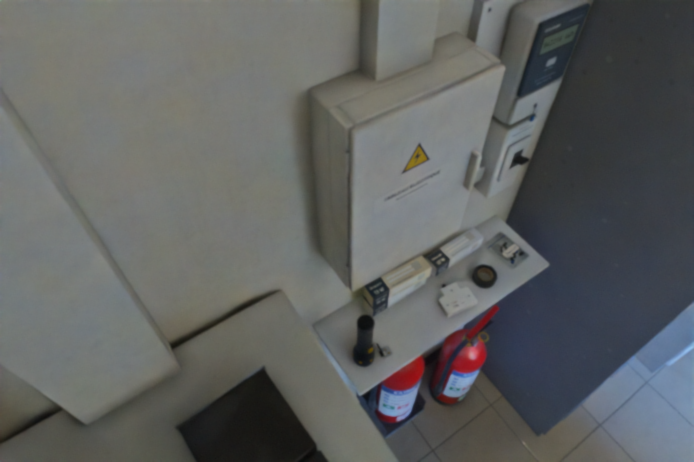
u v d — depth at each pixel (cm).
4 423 74.9
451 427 186.4
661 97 88.5
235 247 79.2
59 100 47.7
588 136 105.9
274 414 70.8
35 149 45.1
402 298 118.9
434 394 182.9
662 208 98.3
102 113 51.2
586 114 103.8
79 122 50.4
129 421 76.1
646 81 89.6
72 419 76.2
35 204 45.9
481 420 188.1
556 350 150.2
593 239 117.7
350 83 65.8
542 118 113.0
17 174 43.0
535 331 155.4
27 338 56.5
